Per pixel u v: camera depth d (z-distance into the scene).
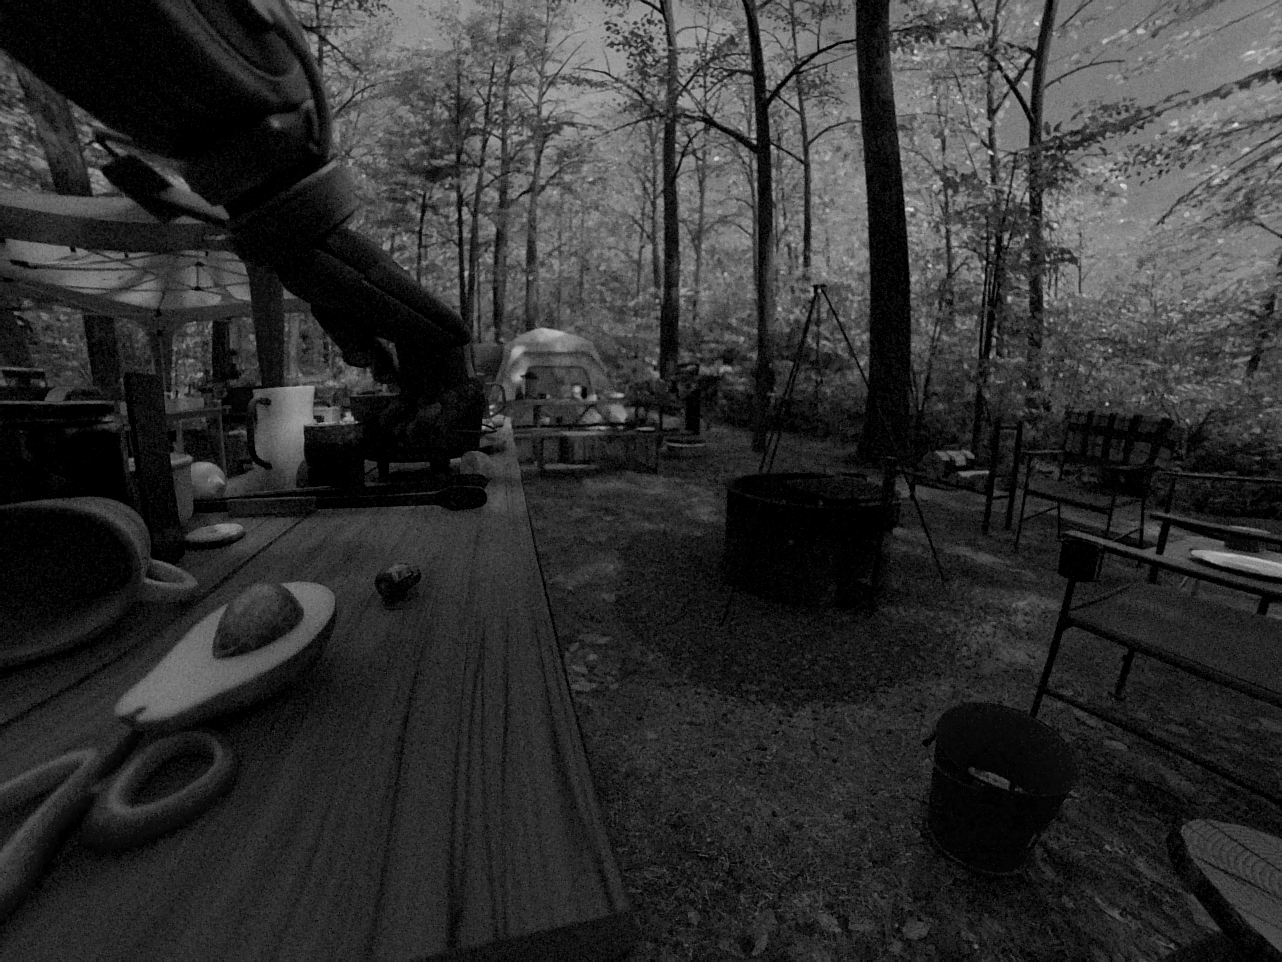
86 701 0.177
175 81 0.122
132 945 0.099
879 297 5.329
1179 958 0.501
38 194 2.707
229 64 0.122
